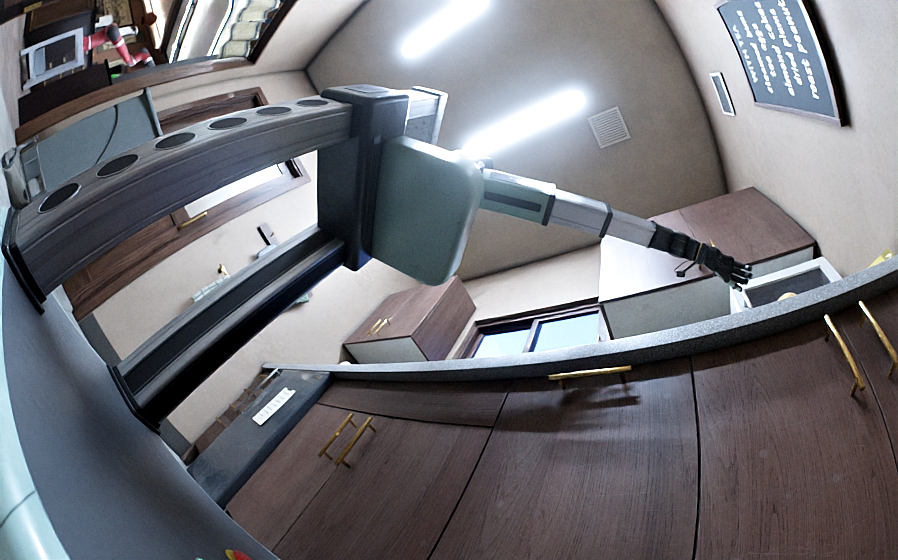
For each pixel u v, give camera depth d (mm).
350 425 839
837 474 103
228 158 362
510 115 2112
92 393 187
